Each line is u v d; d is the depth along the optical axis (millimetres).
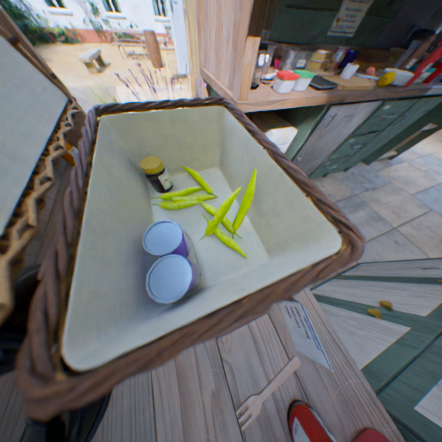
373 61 880
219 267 281
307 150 919
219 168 444
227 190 399
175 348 73
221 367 212
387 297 524
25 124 130
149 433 176
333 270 100
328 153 1126
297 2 678
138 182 312
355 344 386
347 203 1462
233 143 295
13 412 178
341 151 1165
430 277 542
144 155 322
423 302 436
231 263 287
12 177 105
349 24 827
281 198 199
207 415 187
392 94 748
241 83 450
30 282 104
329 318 537
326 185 1595
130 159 305
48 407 60
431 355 293
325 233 148
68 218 112
